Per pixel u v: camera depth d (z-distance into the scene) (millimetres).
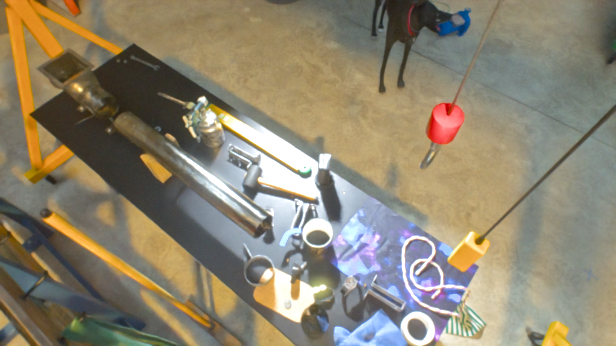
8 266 1138
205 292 2145
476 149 2642
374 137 2698
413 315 1272
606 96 2888
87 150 1684
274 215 1518
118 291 2149
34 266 1716
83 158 1662
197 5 3476
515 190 2474
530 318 2066
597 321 2057
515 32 3268
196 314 1694
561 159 591
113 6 3473
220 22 3351
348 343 1209
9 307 863
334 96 2899
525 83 2961
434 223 2356
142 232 2333
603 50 3149
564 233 2319
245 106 2851
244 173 1619
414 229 1484
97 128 1747
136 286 2164
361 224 1495
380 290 1355
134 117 1507
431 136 591
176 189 1580
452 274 1392
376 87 2945
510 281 2170
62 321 1581
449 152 2629
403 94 2907
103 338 971
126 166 1640
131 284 2170
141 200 1555
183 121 1766
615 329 2036
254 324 2056
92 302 1563
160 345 1392
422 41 3214
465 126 2746
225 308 2100
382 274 1393
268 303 1341
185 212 1526
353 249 1443
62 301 1413
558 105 2844
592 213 2387
